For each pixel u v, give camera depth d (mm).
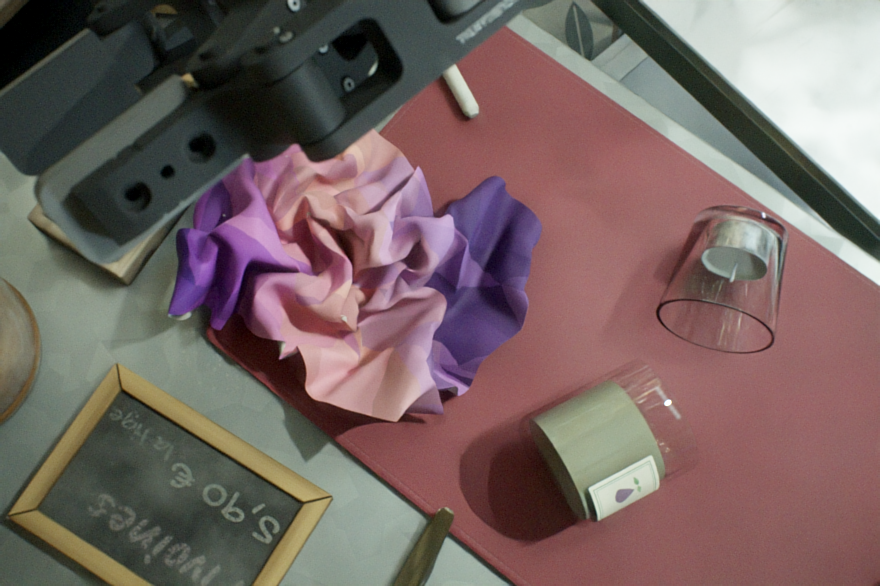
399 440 636
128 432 632
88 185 212
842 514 626
